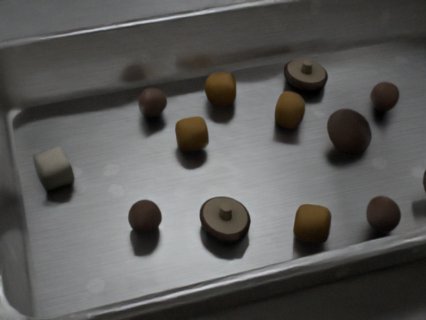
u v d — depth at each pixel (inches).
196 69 28.35
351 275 21.55
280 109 25.54
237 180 24.50
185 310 20.01
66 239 22.62
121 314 17.89
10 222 21.62
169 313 19.85
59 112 26.76
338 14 28.75
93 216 23.29
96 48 26.51
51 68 26.47
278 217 23.38
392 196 24.10
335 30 29.19
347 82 28.24
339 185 24.41
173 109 26.97
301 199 23.94
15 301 19.02
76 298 21.11
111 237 22.71
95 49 26.52
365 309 21.05
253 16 27.65
